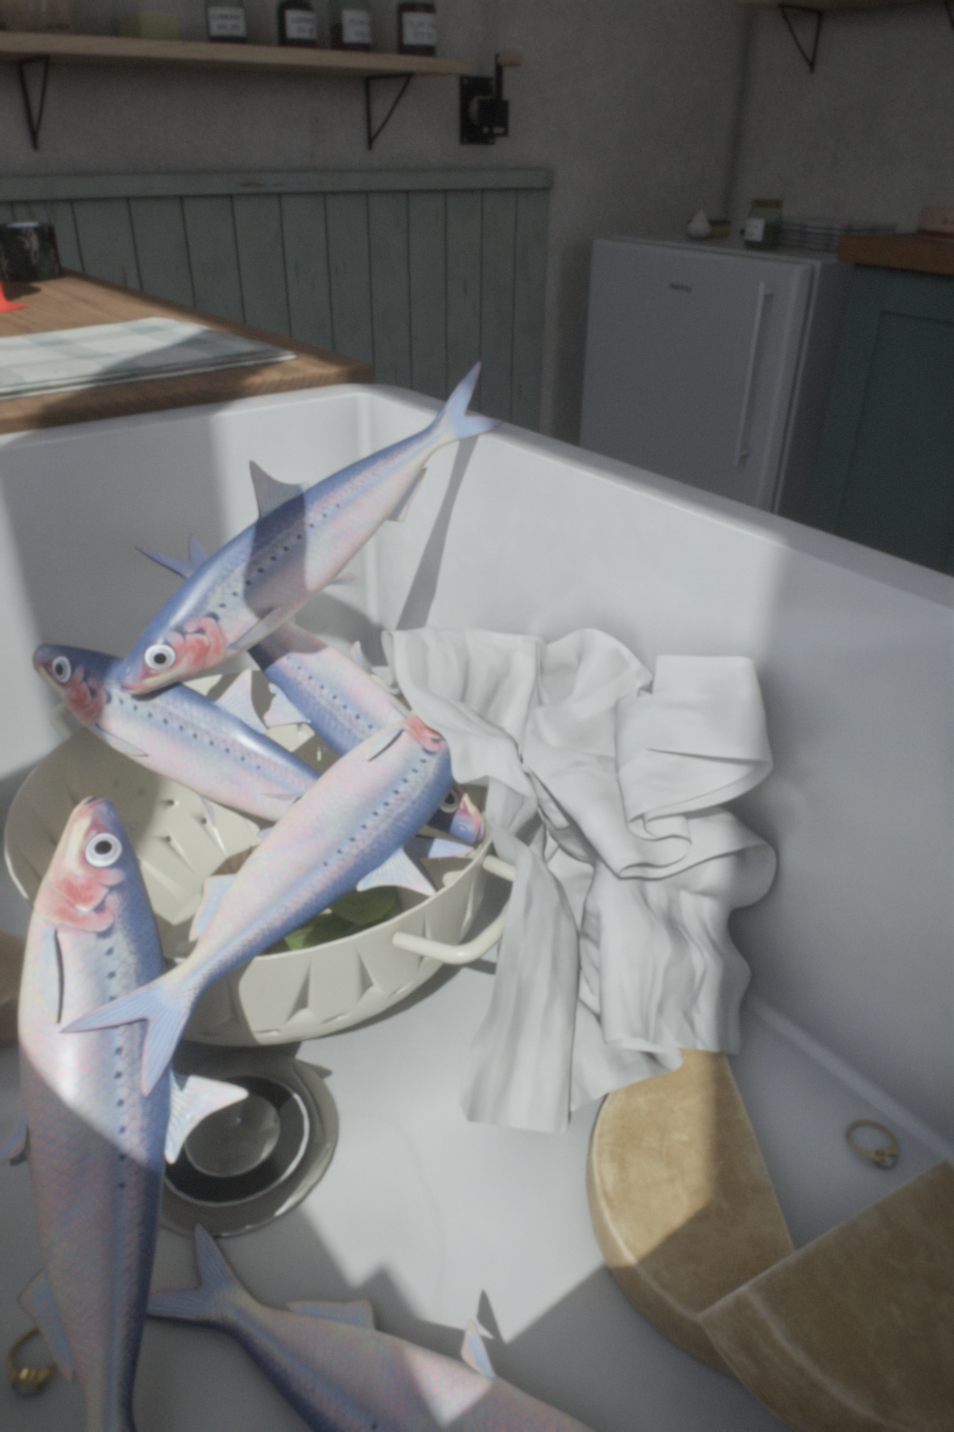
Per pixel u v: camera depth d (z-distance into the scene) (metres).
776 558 0.386
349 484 0.474
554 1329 0.342
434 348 2.072
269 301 1.804
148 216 1.611
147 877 0.514
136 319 0.761
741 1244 0.342
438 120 1.859
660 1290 0.329
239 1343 0.331
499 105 1.846
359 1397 0.304
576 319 2.288
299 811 0.395
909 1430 0.271
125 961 0.331
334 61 1.514
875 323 1.651
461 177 1.919
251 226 1.723
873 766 0.379
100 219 1.568
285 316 1.836
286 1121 0.414
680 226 2.361
